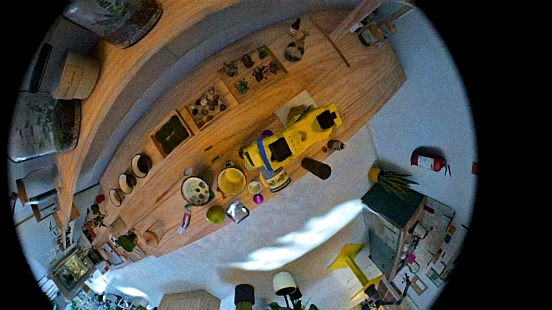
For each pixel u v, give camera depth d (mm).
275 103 490
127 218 611
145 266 1923
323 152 523
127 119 448
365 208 1424
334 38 373
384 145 1187
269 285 1910
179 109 497
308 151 524
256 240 1673
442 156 328
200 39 341
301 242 1686
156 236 485
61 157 153
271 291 1962
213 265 1796
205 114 482
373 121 1201
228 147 526
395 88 429
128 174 524
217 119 506
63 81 56
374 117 1150
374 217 1241
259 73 420
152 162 541
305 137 249
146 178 557
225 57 454
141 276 2042
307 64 451
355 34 366
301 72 460
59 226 235
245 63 404
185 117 504
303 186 1518
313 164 432
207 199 416
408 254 758
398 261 801
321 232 1656
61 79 51
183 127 497
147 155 535
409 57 306
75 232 617
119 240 484
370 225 1408
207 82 476
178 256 1783
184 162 539
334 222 1626
